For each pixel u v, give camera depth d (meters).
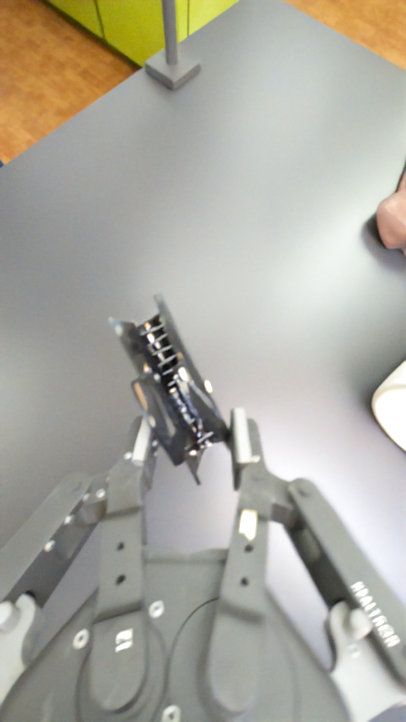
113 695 0.059
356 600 0.080
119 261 0.335
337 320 0.323
